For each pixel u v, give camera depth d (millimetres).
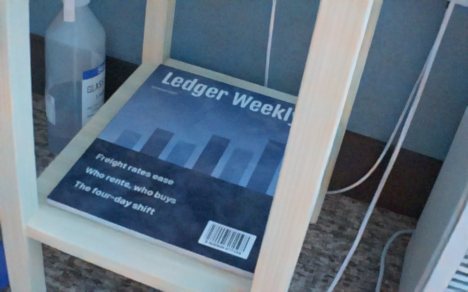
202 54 889
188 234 578
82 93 837
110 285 744
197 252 563
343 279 803
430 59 684
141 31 900
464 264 606
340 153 890
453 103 805
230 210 610
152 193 613
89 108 859
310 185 436
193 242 571
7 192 549
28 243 588
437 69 787
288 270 487
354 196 922
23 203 555
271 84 879
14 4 443
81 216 590
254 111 744
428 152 856
